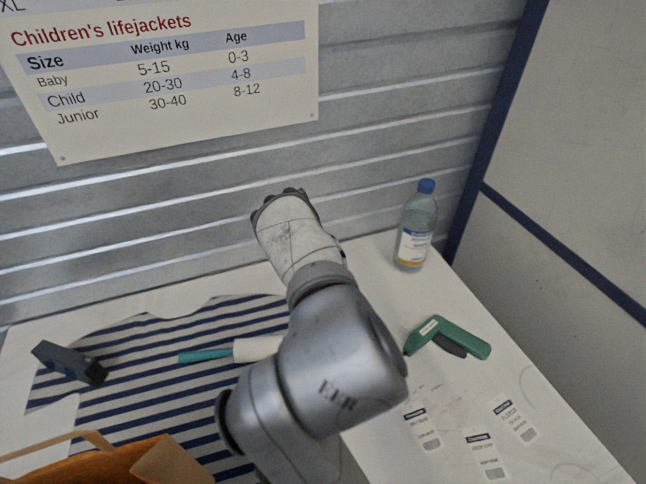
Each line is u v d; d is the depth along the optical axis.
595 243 0.701
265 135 0.736
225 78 0.635
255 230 0.374
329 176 0.855
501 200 0.902
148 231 0.799
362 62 0.700
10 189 0.653
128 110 0.620
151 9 0.539
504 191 0.891
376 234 1.031
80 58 0.552
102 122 0.619
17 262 0.750
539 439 0.626
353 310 0.251
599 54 0.618
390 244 0.999
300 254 0.332
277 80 0.665
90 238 0.766
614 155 0.632
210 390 0.711
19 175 0.641
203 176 0.753
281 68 0.653
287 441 0.248
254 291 0.894
